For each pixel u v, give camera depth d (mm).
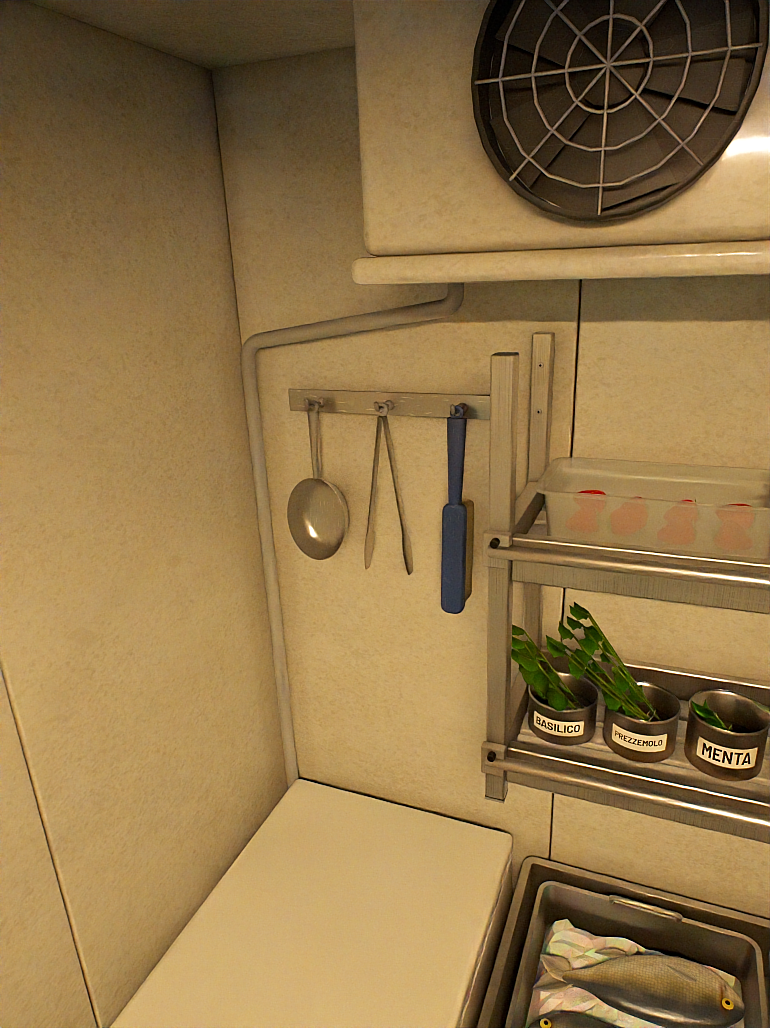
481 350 946
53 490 783
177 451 972
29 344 735
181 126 916
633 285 850
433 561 1085
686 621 967
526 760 856
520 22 534
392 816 1193
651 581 722
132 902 978
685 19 480
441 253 639
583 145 558
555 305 891
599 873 1168
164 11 732
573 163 565
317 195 959
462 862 1097
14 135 696
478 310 930
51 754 817
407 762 1244
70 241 771
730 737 804
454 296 866
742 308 815
